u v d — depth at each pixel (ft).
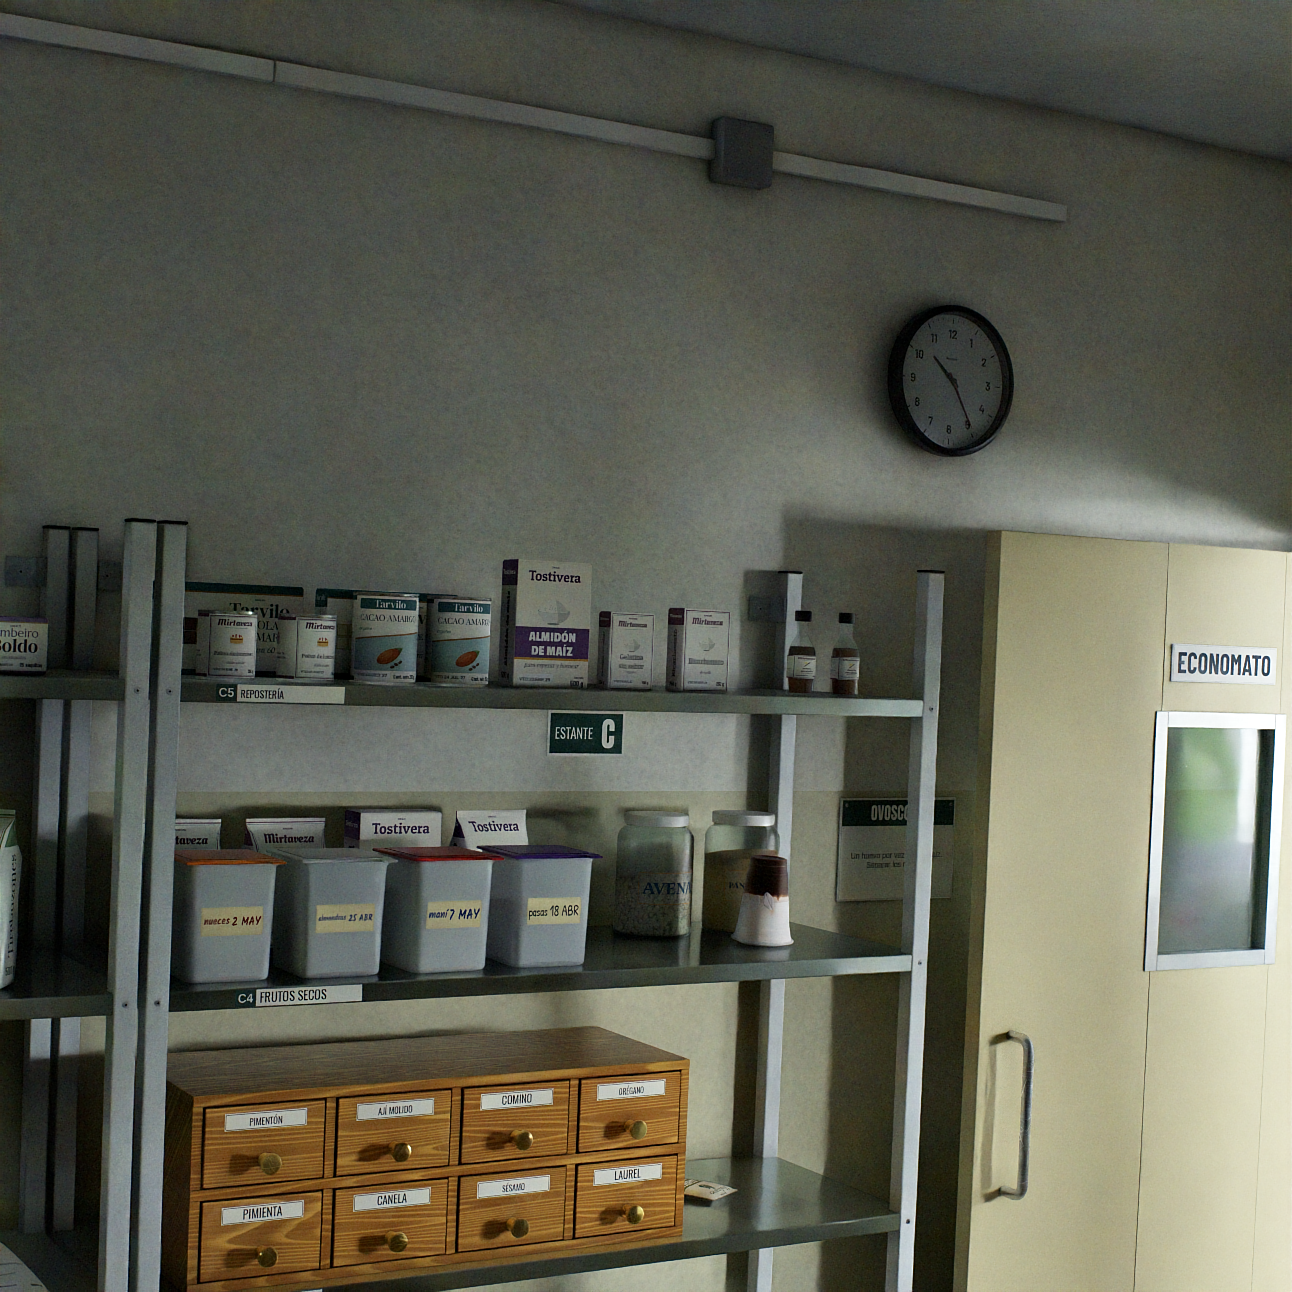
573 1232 9.704
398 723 10.558
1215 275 13.322
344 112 10.320
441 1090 9.333
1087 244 12.772
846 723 11.954
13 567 9.555
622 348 11.150
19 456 9.568
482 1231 9.449
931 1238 12.371
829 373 11.829
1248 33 10.856
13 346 9.540
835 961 10.291
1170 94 12.124
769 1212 10.462
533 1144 9.569
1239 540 13.489
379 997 9.072
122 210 9.776
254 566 10.153
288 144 10.179
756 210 11.554
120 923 8.481
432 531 10.623
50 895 9.549
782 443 11.681
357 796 10.456
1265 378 13.571
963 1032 12.448
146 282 9.844
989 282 12.394
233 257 10.055
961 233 12.279
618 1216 9.806
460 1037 10.284
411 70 10.494
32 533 9.608
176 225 9.909
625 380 11.165
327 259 10.298
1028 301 12.548
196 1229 8.780
